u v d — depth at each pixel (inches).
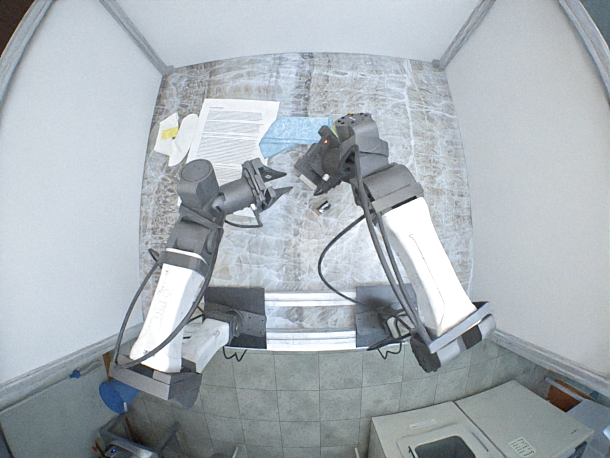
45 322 12.27
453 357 8.77
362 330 25.77
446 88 31.11
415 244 10.73
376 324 25.83
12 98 8.53
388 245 10.45
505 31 16.46
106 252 22.28
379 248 8.98
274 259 28.75
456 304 9.56
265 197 17.63
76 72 14.78
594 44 7.04
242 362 56.72
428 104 30.77
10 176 9.70
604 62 6.83
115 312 22.53
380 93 30.86
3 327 7.94
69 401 34.19
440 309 9.66
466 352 56.53
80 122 17.08
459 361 56.29
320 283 28.48
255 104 30.67
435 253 10.42
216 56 30.66
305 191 29.52
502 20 16.19
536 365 55.09
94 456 32.90
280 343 26.24
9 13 14.54
